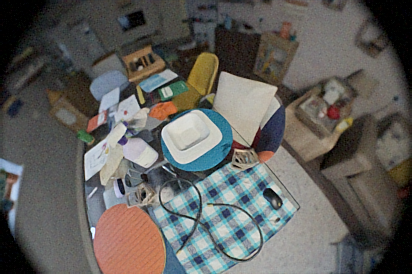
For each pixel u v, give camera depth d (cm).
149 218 38.9
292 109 99.4
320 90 111.9
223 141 54.0
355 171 62.3
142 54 114.6
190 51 213.6
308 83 144.4
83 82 169.9
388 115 54.7
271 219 36.1
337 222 73.6
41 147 79.1
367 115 74.9
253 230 35.1
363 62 60.4
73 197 99.9
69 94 121.2
